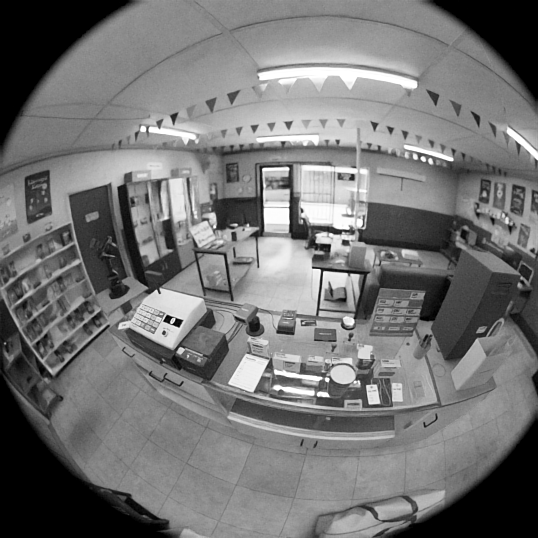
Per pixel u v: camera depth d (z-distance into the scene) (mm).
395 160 3798
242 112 1844
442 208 3866
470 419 597
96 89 425
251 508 377
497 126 562
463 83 395
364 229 4761
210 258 4156
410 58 456
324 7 232
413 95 917
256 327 891
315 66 821
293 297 2770
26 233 640
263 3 221
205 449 817
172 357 617
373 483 481
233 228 3313
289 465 750
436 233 4189
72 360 1097
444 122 1169
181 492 385
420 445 647
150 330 684
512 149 682
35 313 690
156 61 498
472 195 2846
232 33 439
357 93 1200
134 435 718
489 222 2321
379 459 670
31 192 603
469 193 2959
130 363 1427
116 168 1904
